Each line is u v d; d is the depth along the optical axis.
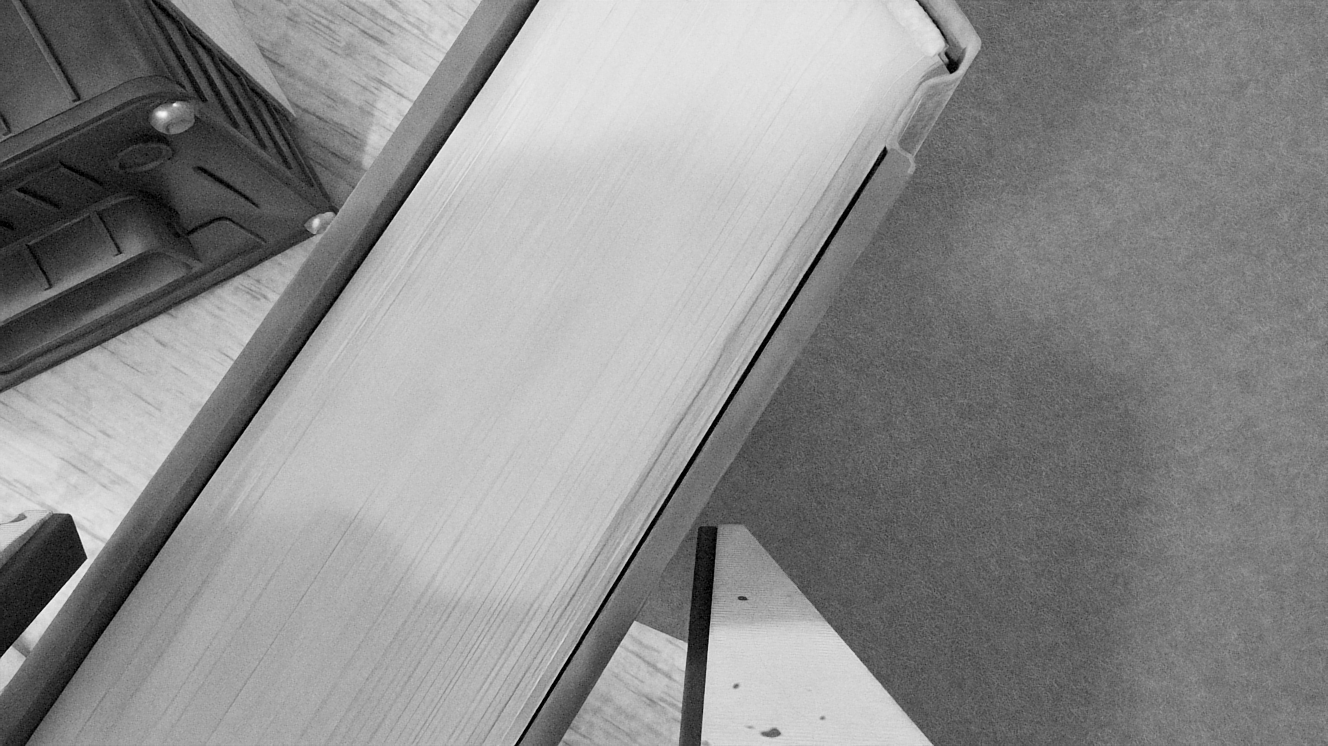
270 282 0.336
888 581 0.317
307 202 0.308
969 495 0.317
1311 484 0.314
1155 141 0.322
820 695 0.091
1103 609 0.314
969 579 0.316
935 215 0.324
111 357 0.336
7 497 0.334
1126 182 0.322
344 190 0.337
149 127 0.240
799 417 0.321
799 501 0.320
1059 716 0.312
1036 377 0.319
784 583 0.105
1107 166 0.322
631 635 0.323
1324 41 0.322
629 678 0.322
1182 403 0.317
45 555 0.118
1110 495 0.316
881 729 0.087
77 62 0.229
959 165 0.324
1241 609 0.312
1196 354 0.318
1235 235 0.319
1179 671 0.312
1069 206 0.322
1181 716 0.311
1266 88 0.322
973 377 0.320
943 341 0.321
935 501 0.318
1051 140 0.324
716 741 0.086
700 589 0.107
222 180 0.275
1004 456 0.318
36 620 0.331
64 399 0.336
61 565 0.121
